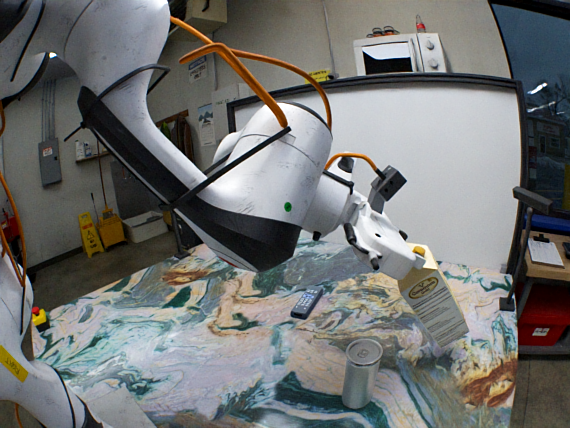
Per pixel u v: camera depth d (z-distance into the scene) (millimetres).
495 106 594
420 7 1057
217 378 489
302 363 529
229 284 900
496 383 306
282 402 422
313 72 1695
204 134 2631
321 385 459
